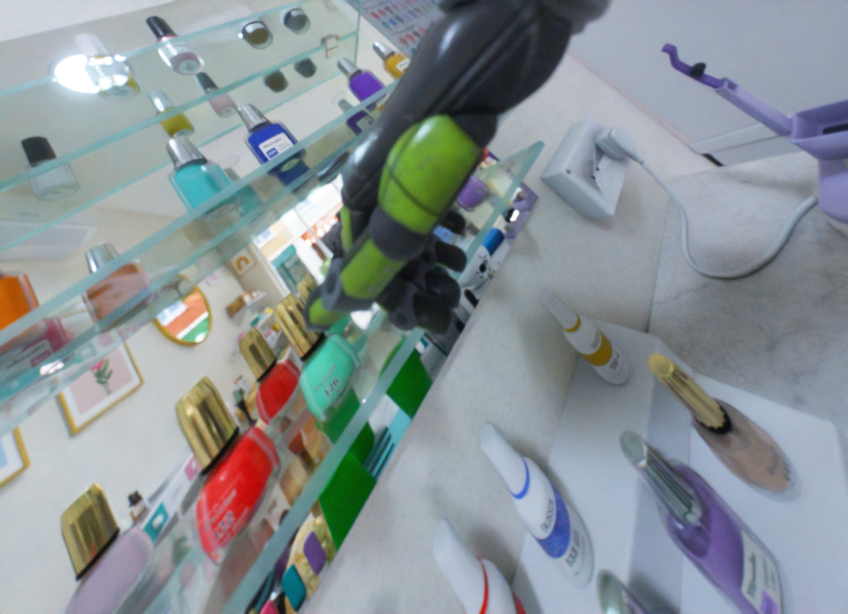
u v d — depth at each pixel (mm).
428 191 69
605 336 211
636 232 328
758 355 196
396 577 153
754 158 400
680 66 240
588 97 457
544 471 192
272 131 215
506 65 63
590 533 153
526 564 162
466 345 221
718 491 150
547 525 146
